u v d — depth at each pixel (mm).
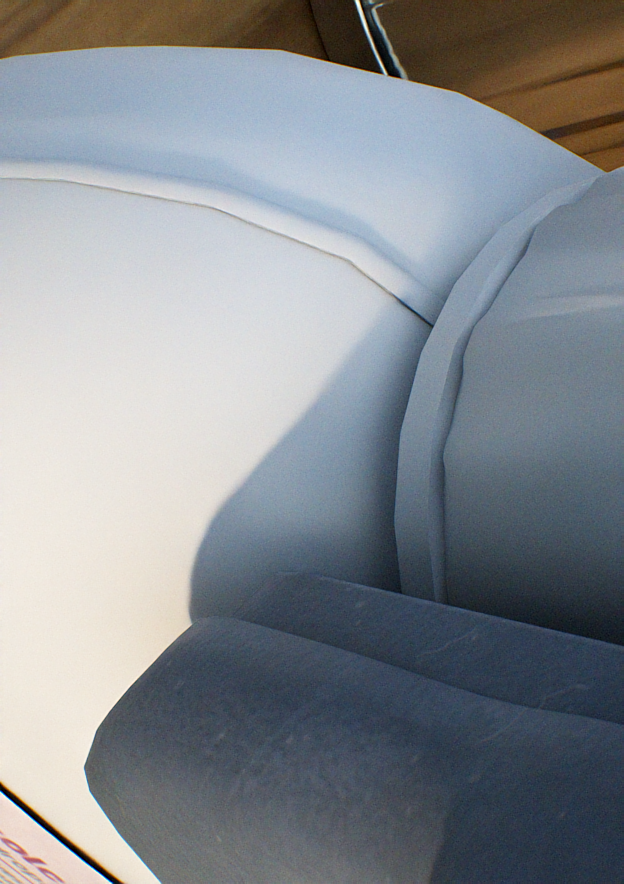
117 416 90
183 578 89
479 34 238
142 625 92
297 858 67
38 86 104
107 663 94
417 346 90
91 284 92
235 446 88
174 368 89
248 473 88
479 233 93
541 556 79
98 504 90
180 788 73
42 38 235
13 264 95
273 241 91
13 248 95
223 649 77
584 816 57
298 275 89
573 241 84
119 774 77
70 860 113
